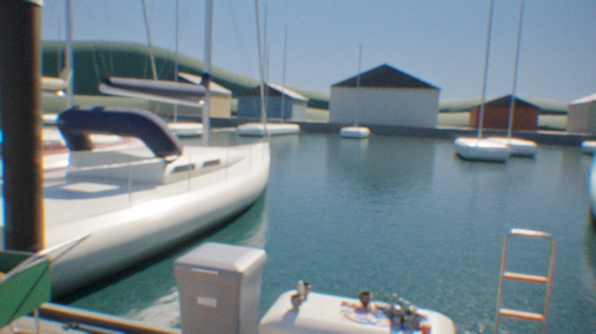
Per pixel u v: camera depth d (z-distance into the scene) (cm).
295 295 281.0
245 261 284.5
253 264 286.5
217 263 277.5
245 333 292.3
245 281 275.5
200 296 280.3
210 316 280.8
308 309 277.9
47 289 344.0
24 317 381.0
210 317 280.9
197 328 285.1
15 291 310.3
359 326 259.2
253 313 303.5
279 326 265.0
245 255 294.6
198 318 283.6
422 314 261.3
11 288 306.4
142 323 365.9
